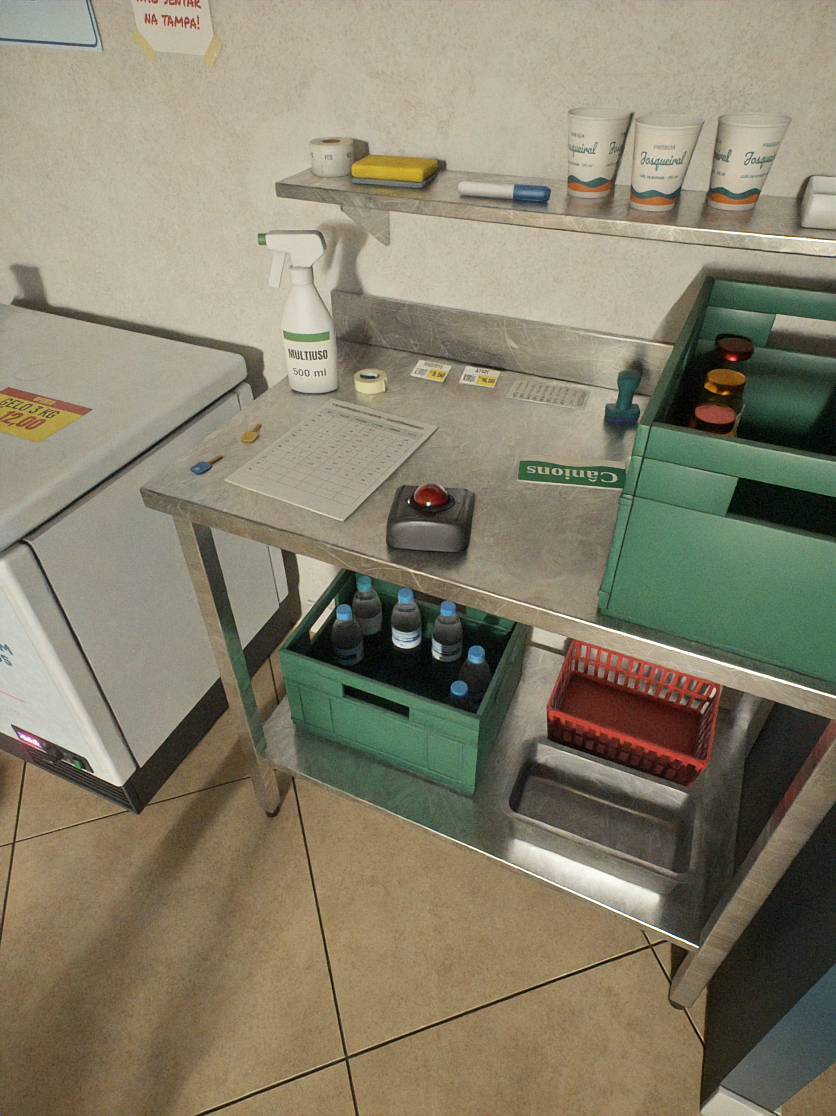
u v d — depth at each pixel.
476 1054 1.227
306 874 1.464
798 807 0.830
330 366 1.145
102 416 1.197
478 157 1.054
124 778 1.394
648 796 1.263
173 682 1.455
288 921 1.395
